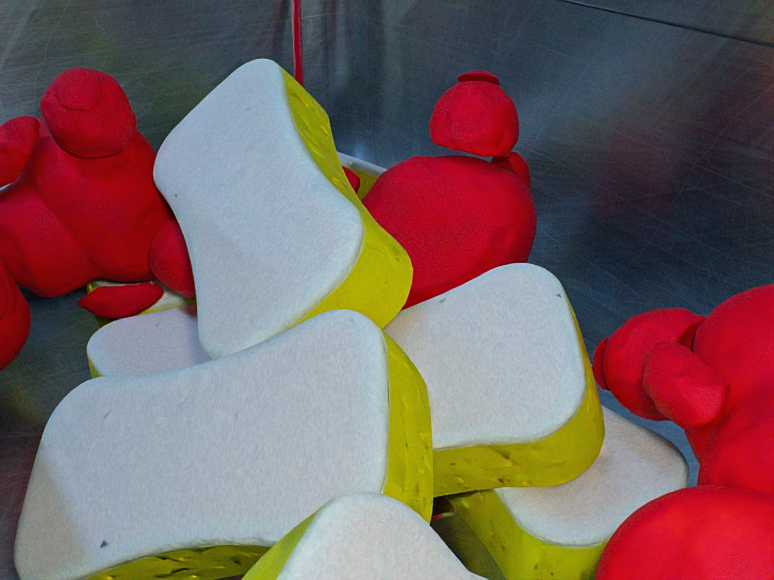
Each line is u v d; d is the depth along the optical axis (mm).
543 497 291
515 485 294
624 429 324
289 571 161
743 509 182
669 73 397
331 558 167
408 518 188
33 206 369
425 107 587
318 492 230
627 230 450
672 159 410
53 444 294
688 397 229
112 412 289
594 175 460
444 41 546
